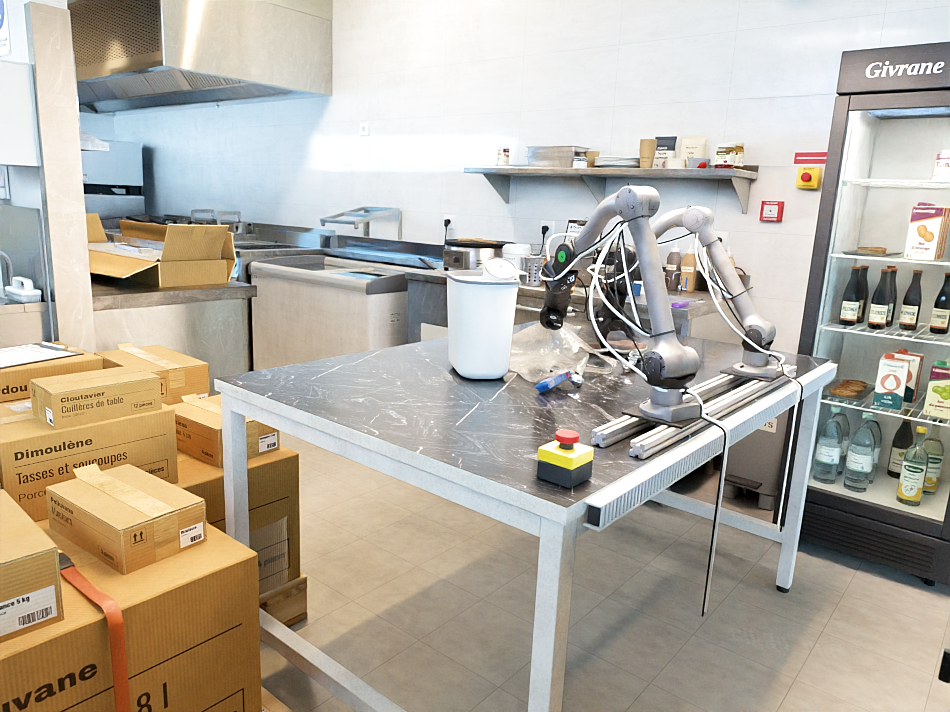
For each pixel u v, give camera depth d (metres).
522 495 1.105
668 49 3.373
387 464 1.325
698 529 2.848
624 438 1.382
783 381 1.895
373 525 2.756
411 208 4.621
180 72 5.408
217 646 1.317
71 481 1.425
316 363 1.882
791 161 3.091
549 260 1.672
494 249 3.664
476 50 4.102
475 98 4.156
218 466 1.875
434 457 1.234
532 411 1.534
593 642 2.078
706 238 1.849
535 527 1.109
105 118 7.070
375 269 4.644
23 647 1.047
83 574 1.250
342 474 3.247
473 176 4.249
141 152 6.863
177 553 1.336
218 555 1.336
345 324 4.022
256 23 4.417
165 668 1.238
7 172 2.344
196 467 1.872
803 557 2.654
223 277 2.894
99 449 1.605
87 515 1.302
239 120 5.730
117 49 4.360
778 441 2.965
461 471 1.185
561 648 1.141
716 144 3.290
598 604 2.278
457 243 3.675
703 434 1.438
